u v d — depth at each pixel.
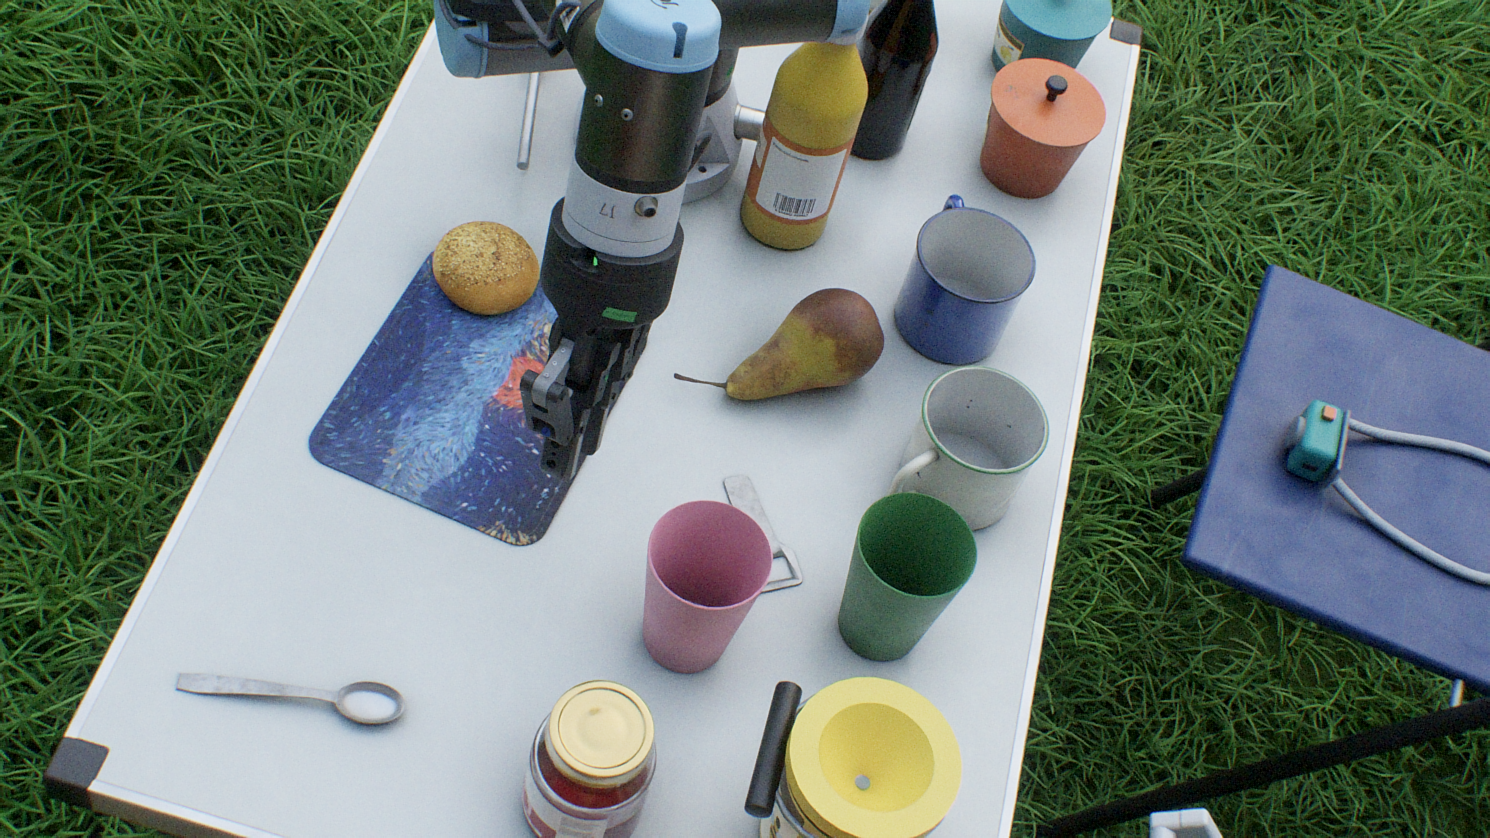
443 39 1.308
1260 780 1.599
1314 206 2.338
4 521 1.794
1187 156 2.353
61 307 1.945
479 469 1.265
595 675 1.194
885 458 1.333
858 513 1.302
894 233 1.458
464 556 1.227
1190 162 2.330
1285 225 2.330
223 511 1.214
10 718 1.673
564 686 1.186
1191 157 2.375
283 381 1.279
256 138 2.104
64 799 1.108
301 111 2.139
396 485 1.246
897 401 1.364
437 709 1.162
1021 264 1.377
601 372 1.085
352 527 1.224
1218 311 2.216
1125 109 1.586
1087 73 1.604
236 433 1.249
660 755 1.171
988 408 1.322
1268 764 1.591
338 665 1.166
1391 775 1.908
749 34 1.072
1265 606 2.019
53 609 1.725
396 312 1.327
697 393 1.336
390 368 1.299
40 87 2.107
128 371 1.875
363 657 1.173
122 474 1.857
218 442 1.242
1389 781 1.924
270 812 1.105
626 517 1.266
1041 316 1.437
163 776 1.106
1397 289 2.281
